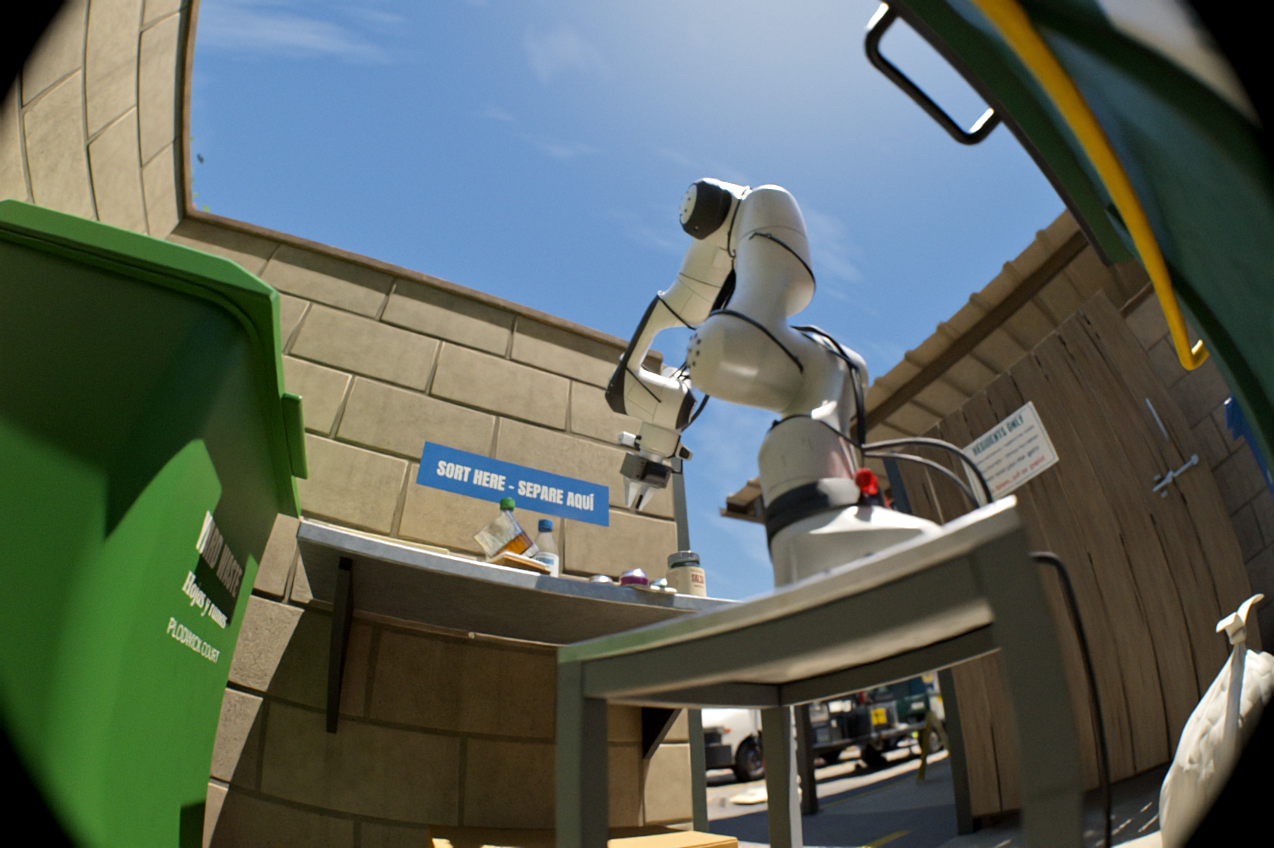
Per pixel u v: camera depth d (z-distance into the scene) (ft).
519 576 2.530
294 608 2.809
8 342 0.900
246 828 1.837
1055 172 1.256
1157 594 3.265
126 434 1.123
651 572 4.304
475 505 3.895
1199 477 3.092
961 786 4.731
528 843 1.881
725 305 2.615
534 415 4.649
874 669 1.768
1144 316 4.732
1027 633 0.645
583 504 4.357
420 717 2.833
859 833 6.274
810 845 6.170
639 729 3.453
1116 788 3.128
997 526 0.765
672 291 3.095
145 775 0.955
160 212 3.295
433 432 4.061
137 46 1.852
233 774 2.001
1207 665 2.361
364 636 2.955
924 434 7.052
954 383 11.139
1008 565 0.721
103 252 1.233
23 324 0.964
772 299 2.008
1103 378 4.503
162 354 1.298
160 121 2.671
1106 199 1.183
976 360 10.321
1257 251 0.347
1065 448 4.866
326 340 3.997
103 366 1.147
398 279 4.750
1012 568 0.713
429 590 2.575
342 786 2.327
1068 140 1.076
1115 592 3.774
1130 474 3.961
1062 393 5.038
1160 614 3.152
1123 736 2.989
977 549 0.777
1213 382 3.595
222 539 1.791
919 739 17.759
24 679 0.573
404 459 3.811
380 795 2.409
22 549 0.743
